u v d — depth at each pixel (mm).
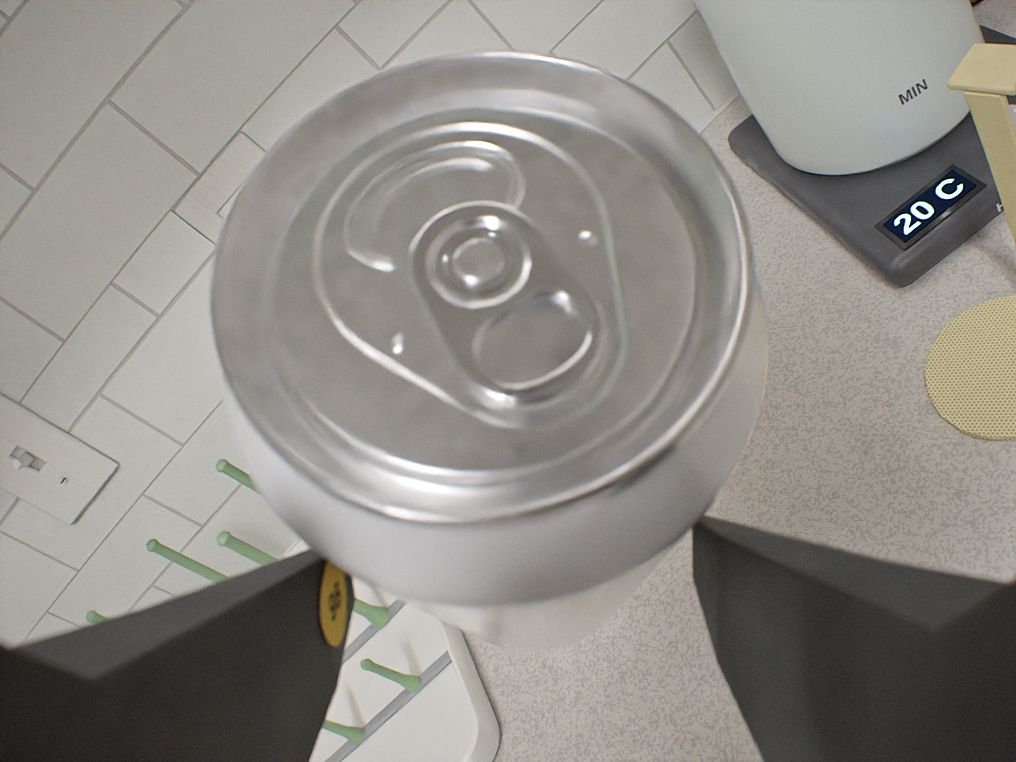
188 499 553
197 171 450
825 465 334
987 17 420
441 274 75
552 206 79
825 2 321
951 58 338
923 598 56
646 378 70
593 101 83
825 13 324
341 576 99
